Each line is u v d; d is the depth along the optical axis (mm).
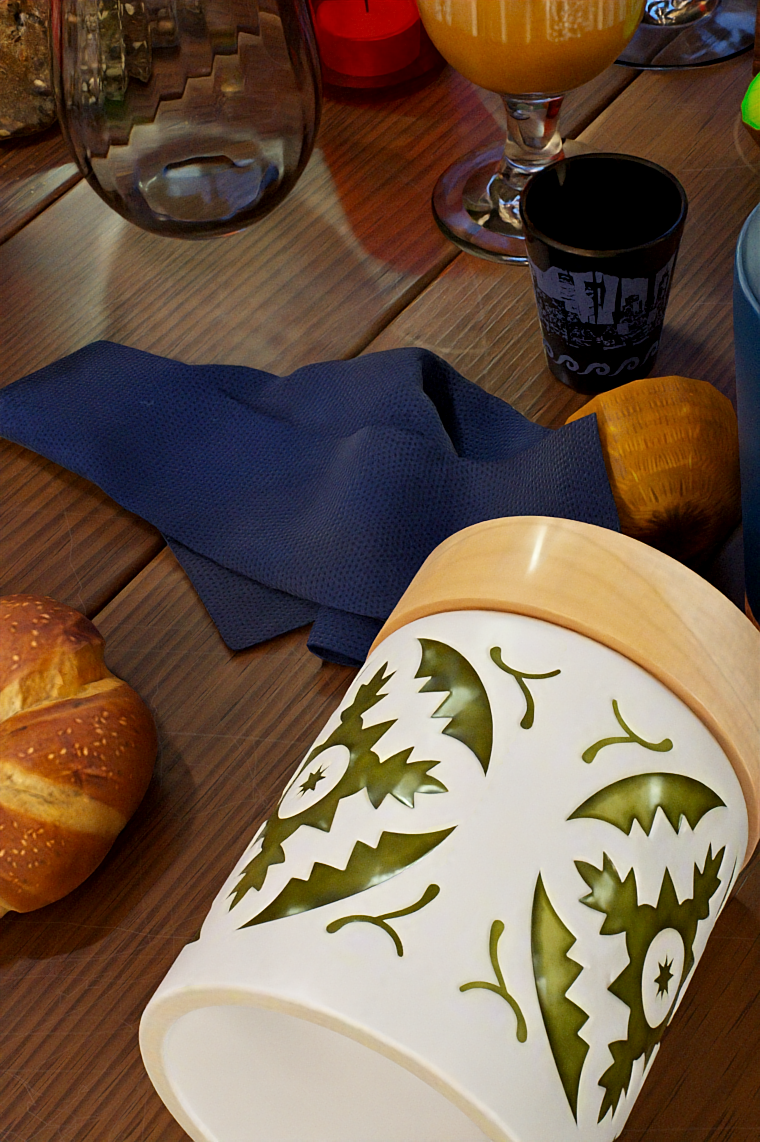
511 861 449
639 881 462
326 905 443
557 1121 433
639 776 472
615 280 650
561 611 490
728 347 703
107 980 552
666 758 477
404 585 623
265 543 643
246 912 452
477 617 495
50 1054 538
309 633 629
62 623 591
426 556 629
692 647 492
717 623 498
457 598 503
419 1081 429
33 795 555
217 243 758
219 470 672
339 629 620
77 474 682
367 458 634
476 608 502
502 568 504
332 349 715
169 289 742
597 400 611
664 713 482
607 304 658
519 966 438
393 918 438
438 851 448
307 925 440
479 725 471
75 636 588
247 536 648
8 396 688
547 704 474
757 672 502
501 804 457
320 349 715
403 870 446
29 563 656
